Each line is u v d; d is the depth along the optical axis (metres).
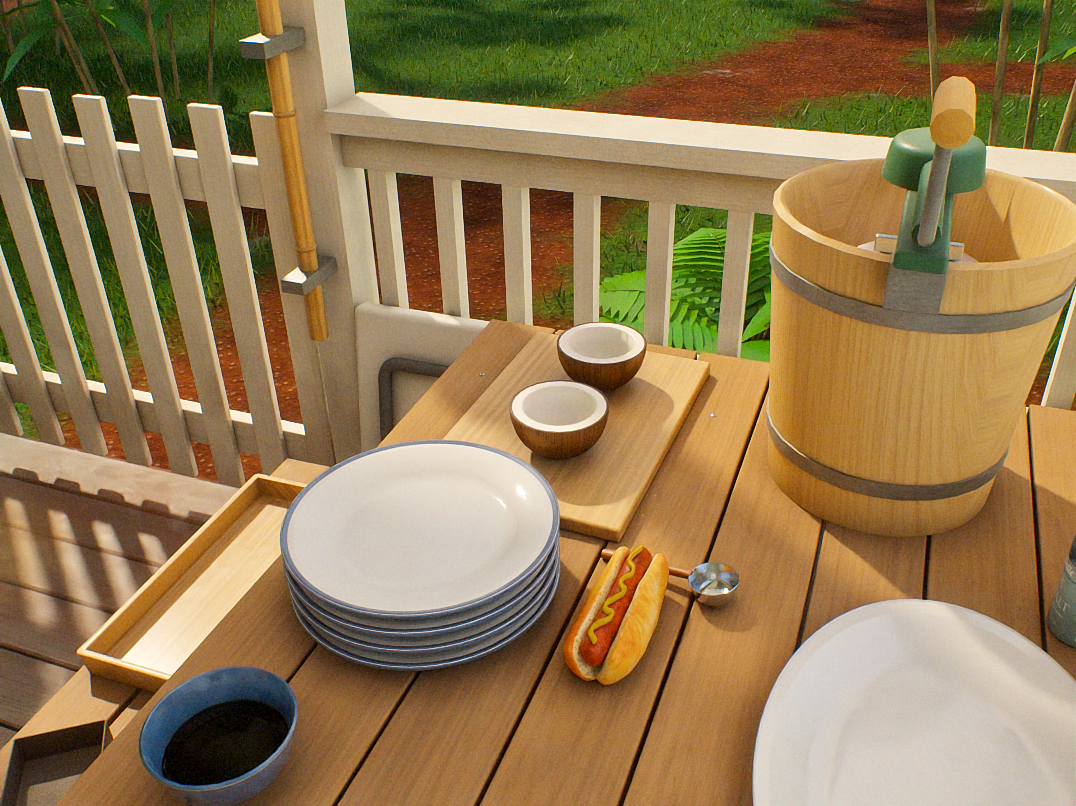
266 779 0.721
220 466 2.200
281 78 1.542
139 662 1.266
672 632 0.884
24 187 1.991
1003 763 0.752
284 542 0.872
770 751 0.743
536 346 1.300
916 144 0.878
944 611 0.864
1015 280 0.820
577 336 1.214
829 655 0.828
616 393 1.197
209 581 1.393
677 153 1.431
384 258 1.762
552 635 0.884
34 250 2.062
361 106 1.624
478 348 1.336
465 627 0.811
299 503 0.921
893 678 0.825
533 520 0.901
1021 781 0.738
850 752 0.763
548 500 0.918
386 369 1.784
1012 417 0.940
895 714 0.793
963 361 0.863
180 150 1.850
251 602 0.927
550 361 1.266
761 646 0.868
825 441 0.963
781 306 0.955
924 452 0.925
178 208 1.866
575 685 0.834
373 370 1.827
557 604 0.917
